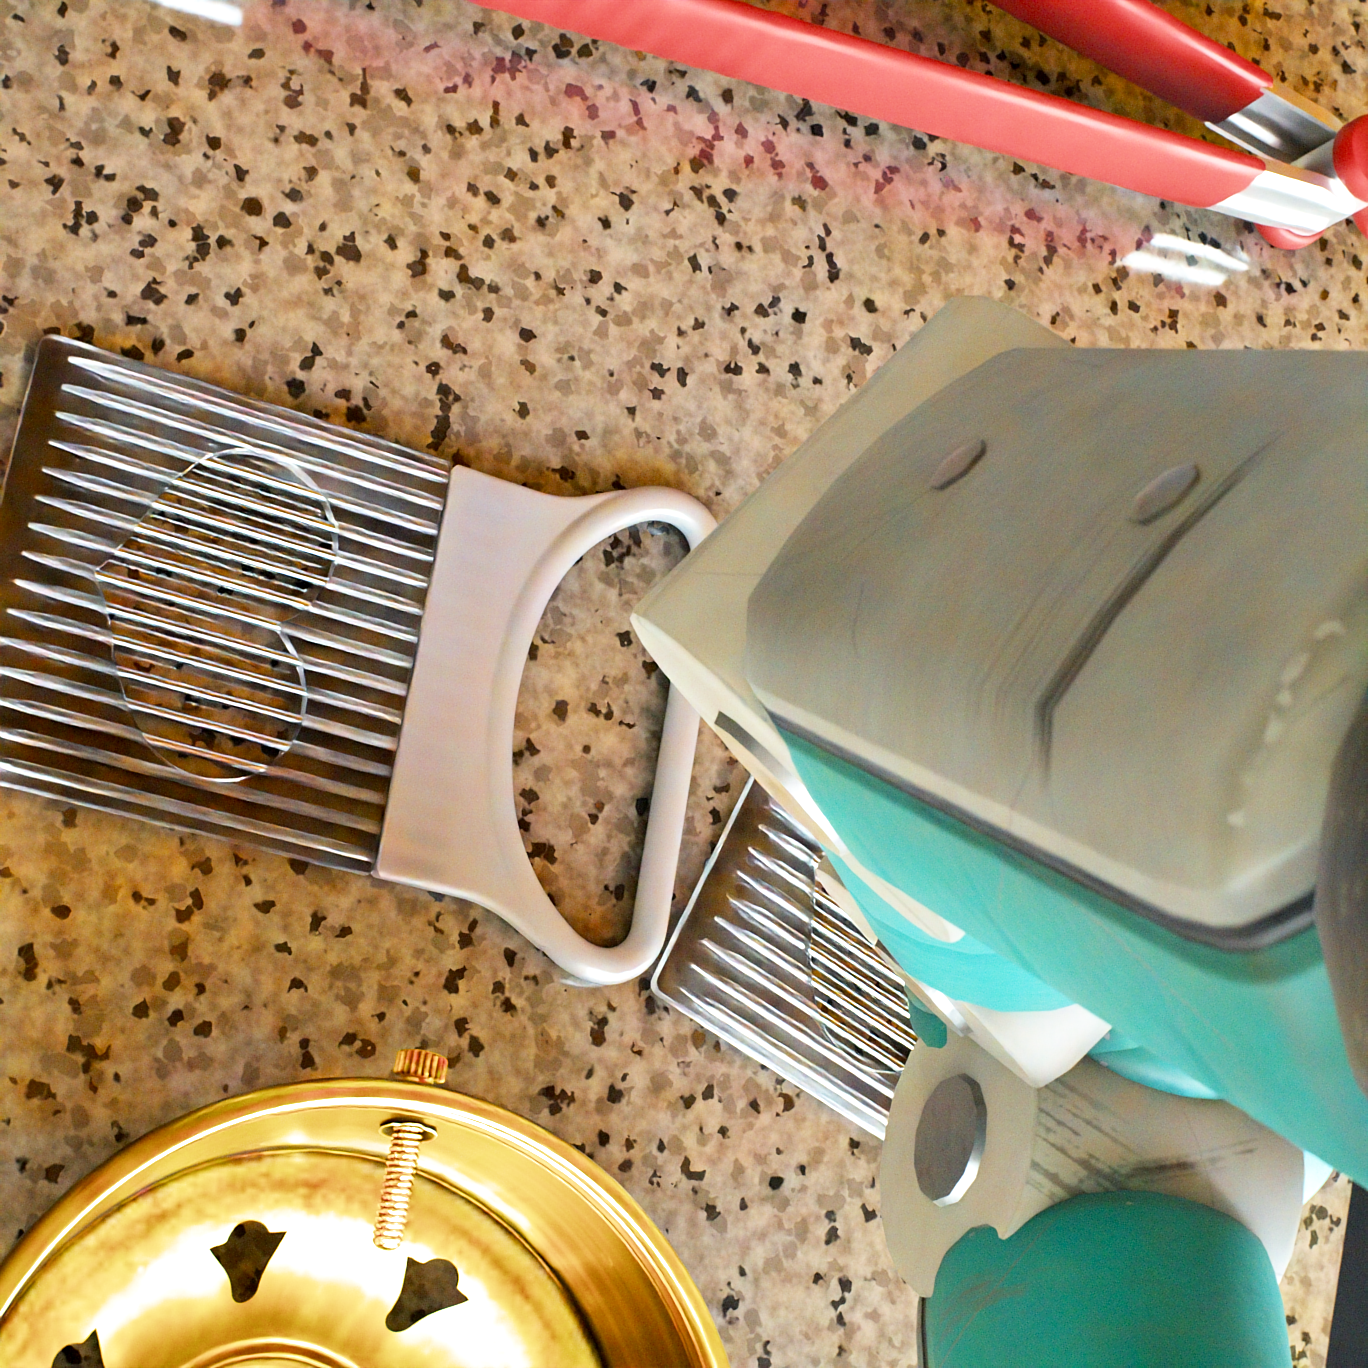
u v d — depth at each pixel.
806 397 0.423
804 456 0.094
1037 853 0.064
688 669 0.094
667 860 0.388
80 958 0.350
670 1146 0.386
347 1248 0.341
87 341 0.367
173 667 0.364
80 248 0.370
